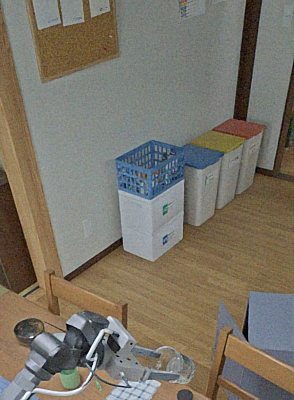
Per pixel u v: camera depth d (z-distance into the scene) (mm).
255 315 1848
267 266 2953
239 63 3355
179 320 2616
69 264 2858
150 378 895
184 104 3051
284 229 3264
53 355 730
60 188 2494
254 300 1916
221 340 1372
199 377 2301
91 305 1551
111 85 2445
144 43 2497
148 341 2504
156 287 2846
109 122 2562
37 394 1371
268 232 3245
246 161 3464
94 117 2454
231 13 3003
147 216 2794
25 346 1522
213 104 3337
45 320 1612
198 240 3210
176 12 2586
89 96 2358
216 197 3436
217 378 1489
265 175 3890
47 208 2473
